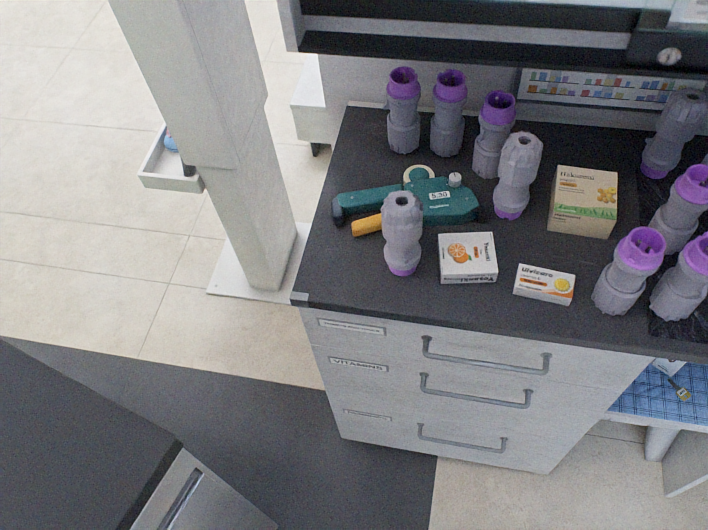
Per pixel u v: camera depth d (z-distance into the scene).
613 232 0.933
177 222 2.170
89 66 2.729
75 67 2.733
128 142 2.426
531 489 1.568
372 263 0.935
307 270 0.937
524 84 1.016
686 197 0.786
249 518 1.174
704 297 0.779
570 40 0.694
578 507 1.534
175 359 1.861
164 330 1.922
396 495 1.586
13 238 2.188
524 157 0.832
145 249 2.112
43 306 2.010
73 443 0.766
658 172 0.968
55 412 0.792
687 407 1.145
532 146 0.829
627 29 0.654
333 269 0.935
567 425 1.166
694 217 0.812
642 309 0.855
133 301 1.993
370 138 1.088
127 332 1.929
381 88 1.099
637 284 0.777
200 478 0.889
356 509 1.574
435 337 0.943
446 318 0.872
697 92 0.860
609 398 1.012
